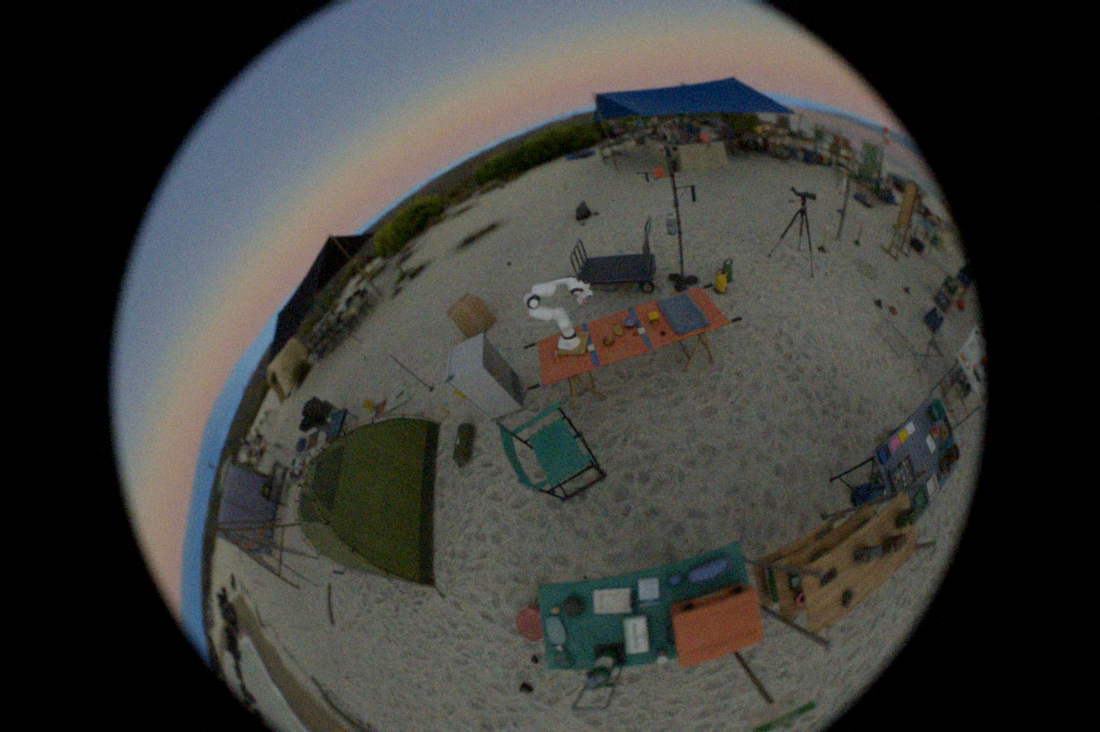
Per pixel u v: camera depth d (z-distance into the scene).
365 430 2.505
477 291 5.019
